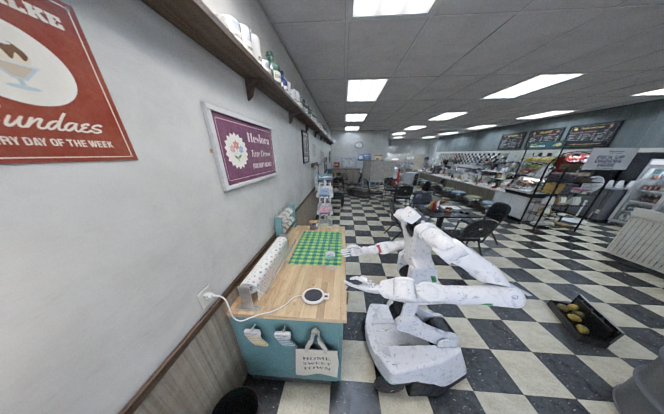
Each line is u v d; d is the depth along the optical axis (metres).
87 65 0.437
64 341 0.417
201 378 0.838
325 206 2.617
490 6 1.322
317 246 1.700
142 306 0.580
